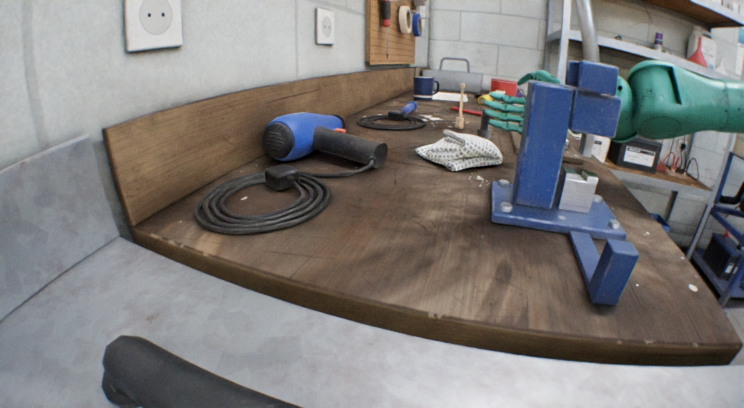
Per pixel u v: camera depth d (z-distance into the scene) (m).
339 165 0.485
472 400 0.150
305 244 0.287
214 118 0.403
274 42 0.517
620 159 1.480
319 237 0.299
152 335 0.173
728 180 1.486
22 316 0.151
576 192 0.321
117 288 0.209
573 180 0.317
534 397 0.147
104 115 0.252
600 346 0.181
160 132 0.319
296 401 0.148
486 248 0.286
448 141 0.514
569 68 0.297
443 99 1.262
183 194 0.372
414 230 0.314
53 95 0.187
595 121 0.274
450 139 0.508
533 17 1.601
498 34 1.718
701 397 0.116
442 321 0.211
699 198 1.638
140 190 0.304
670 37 1.316
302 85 0.609
